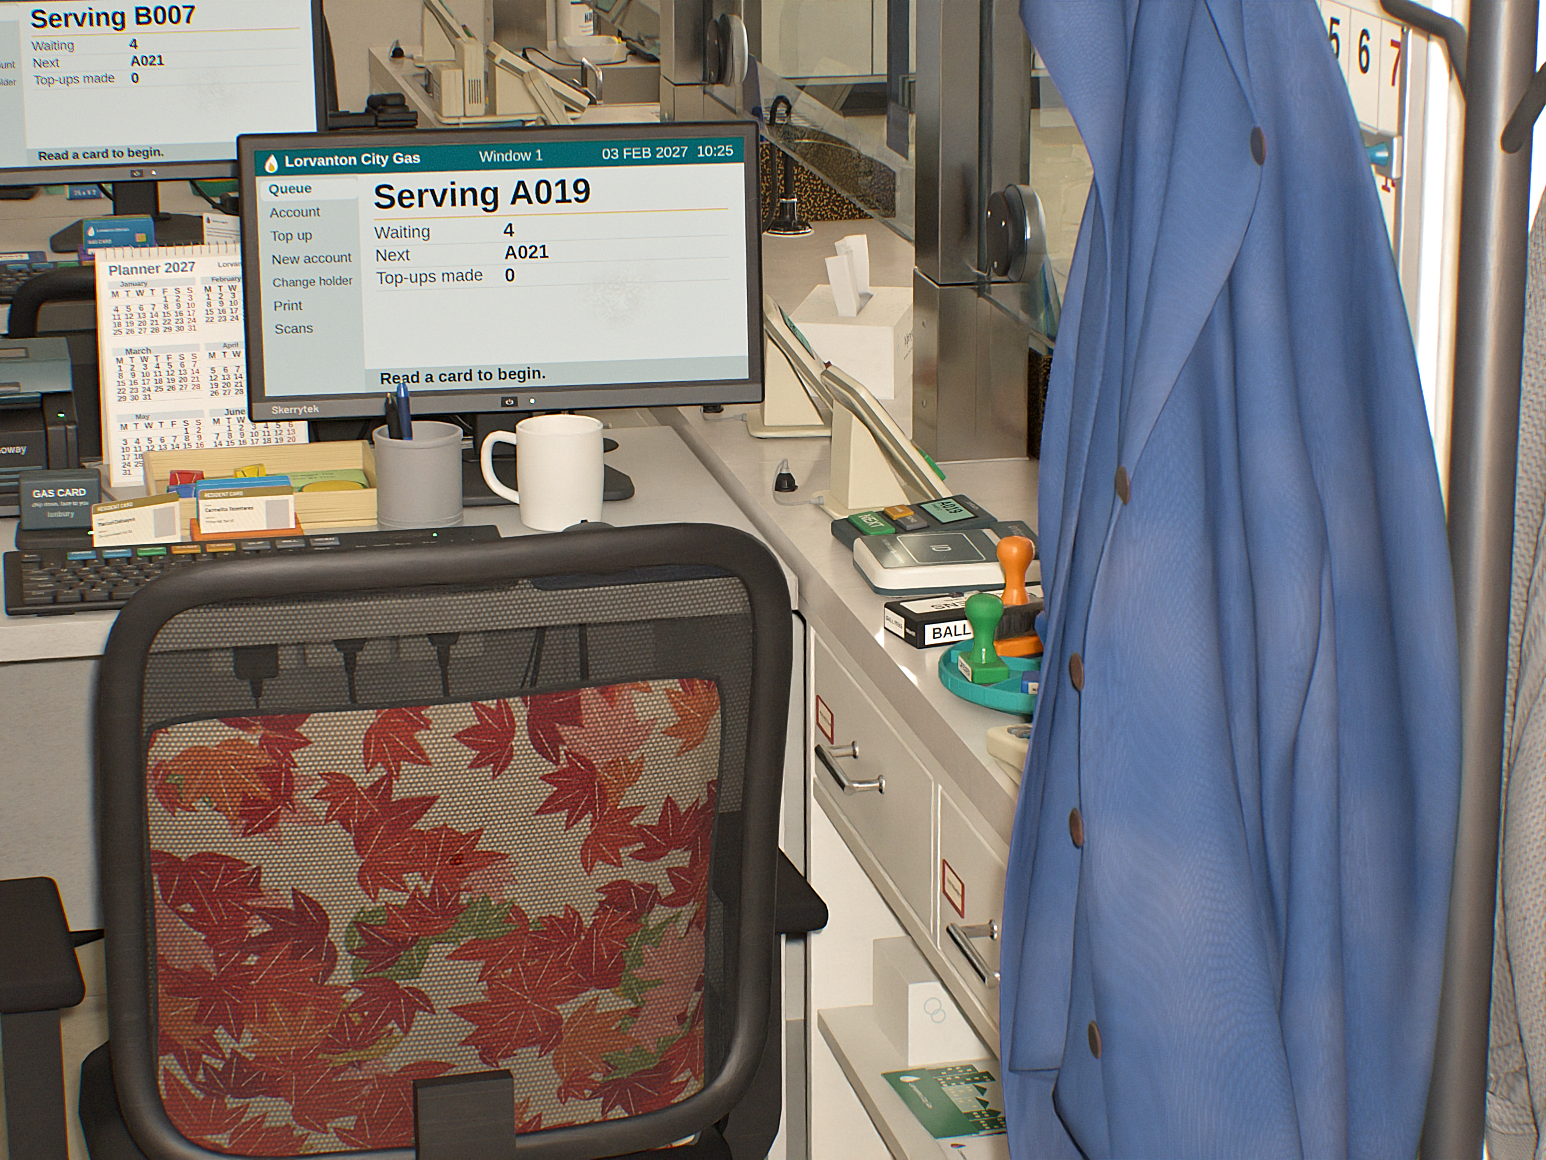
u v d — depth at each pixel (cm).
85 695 392.8
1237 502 181.0
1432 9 206.2
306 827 269.6
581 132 371.1
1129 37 178.3
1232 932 180.8
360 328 371.2
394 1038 278.5
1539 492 191.8
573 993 281.6
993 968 292.0
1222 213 173.3
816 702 346.2
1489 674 186.9
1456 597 186.3
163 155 500.7
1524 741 187.8
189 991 275.1
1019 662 306.2
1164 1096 182.4
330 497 362.6
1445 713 178.0
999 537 339.3
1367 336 176.1
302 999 276.3
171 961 273.9
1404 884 186.2
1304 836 181.7
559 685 277.4
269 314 369.7
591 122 582.4
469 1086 277.3
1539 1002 190.2
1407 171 208.6
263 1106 277.9
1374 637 183.9
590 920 280.0
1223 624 182.5
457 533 353.0
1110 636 178.6
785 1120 361.5
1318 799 181.1
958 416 376.6
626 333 374.9
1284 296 175.1
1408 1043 189.0
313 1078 278.0
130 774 265.6
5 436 363.7
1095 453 183.0
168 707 263.5
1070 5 175.0
